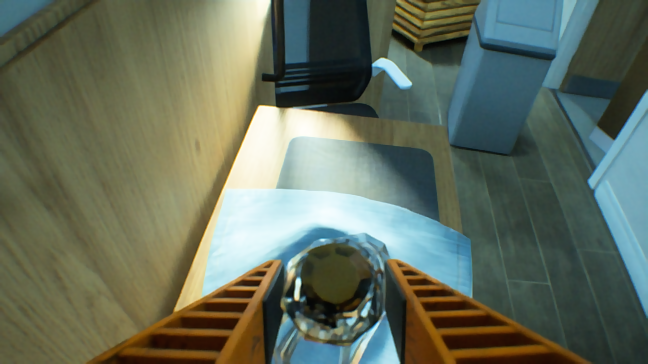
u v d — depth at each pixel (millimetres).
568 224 1812
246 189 596
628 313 1482
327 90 1601
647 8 2197
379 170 643
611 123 2153
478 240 1717
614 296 1538
